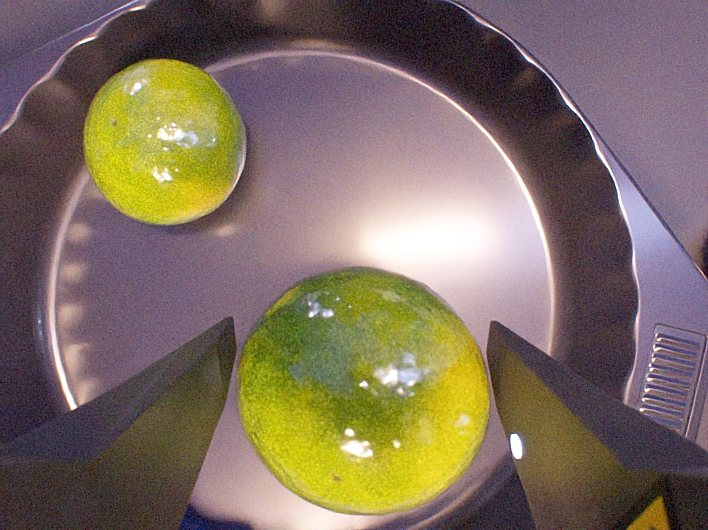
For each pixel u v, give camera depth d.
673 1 0.235
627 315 0.186
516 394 0.105
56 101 0.198
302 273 0.226
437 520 0.221
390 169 0.228
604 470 0.075
